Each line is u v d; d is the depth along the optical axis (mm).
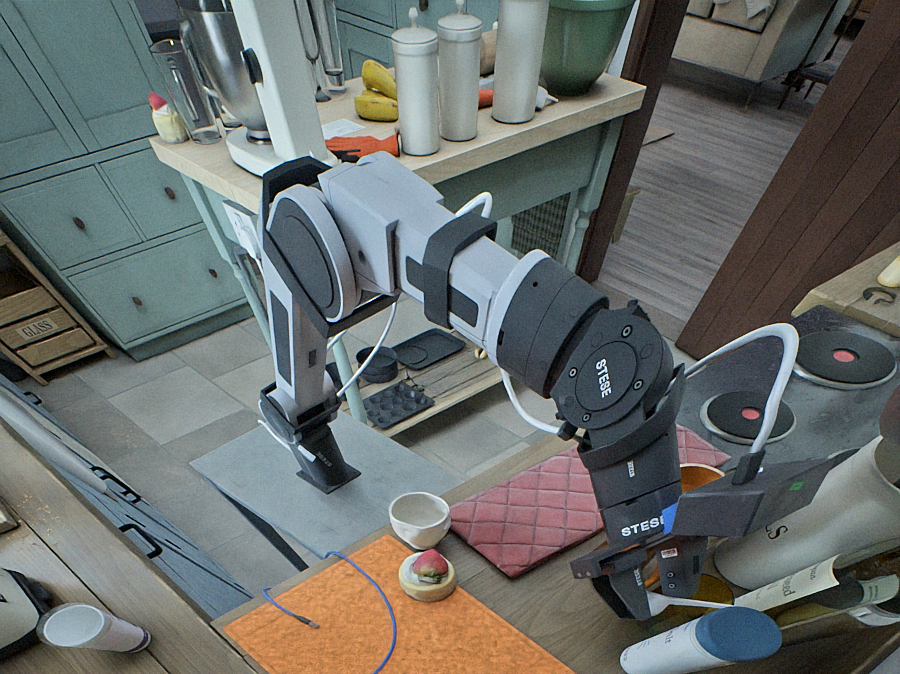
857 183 1190
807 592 270
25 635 386
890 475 325
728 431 505
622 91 953
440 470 571
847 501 290
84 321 1723
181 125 856
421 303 217
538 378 209
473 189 962
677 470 217
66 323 1701
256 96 724
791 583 283
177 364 1876
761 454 169
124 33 1174
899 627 357
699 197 2362
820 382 542
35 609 395
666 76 2942
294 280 233
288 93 682
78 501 472
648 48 1314
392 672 390
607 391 190
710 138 2612
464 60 761
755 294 1541
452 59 761
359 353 1544
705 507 188
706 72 2963
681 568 281
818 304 605
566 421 221
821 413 525
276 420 432
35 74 1146
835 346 559
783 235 1380
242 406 1780
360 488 560
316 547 526
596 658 398
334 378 1578
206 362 1881
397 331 1952
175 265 1656
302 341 313
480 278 188
